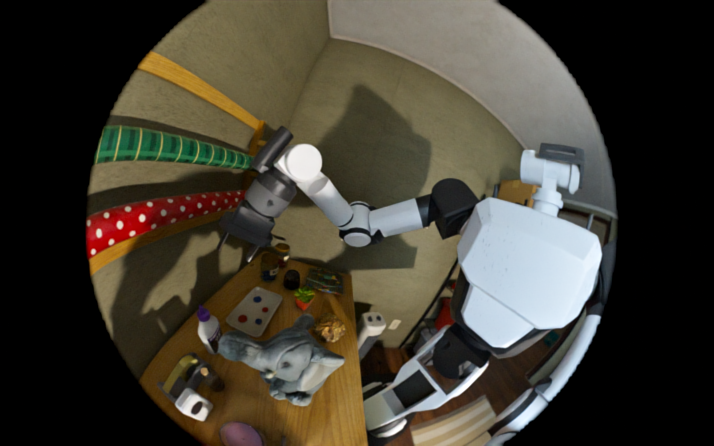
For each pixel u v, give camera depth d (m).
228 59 0.154
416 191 0.738
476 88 0.523
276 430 0.103
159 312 0.143
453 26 0.216
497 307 0.159
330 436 0.121
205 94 0.157
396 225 0.375
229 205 0.301
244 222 0.240
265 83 0.323
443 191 0.308
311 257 0.803
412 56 0.516
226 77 0.185
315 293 0.594
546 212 0.118
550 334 0.773
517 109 0.447
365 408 0.257
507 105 0.481
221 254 0.409
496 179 0.738
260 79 0.293
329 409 0.188
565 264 0.067
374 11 0.270
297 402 0.165
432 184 0.732
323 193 0.312
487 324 0.168
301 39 0.317
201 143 0.169
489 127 0.643
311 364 0.184
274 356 0.158
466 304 0.216
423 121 0.641
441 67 0.511
